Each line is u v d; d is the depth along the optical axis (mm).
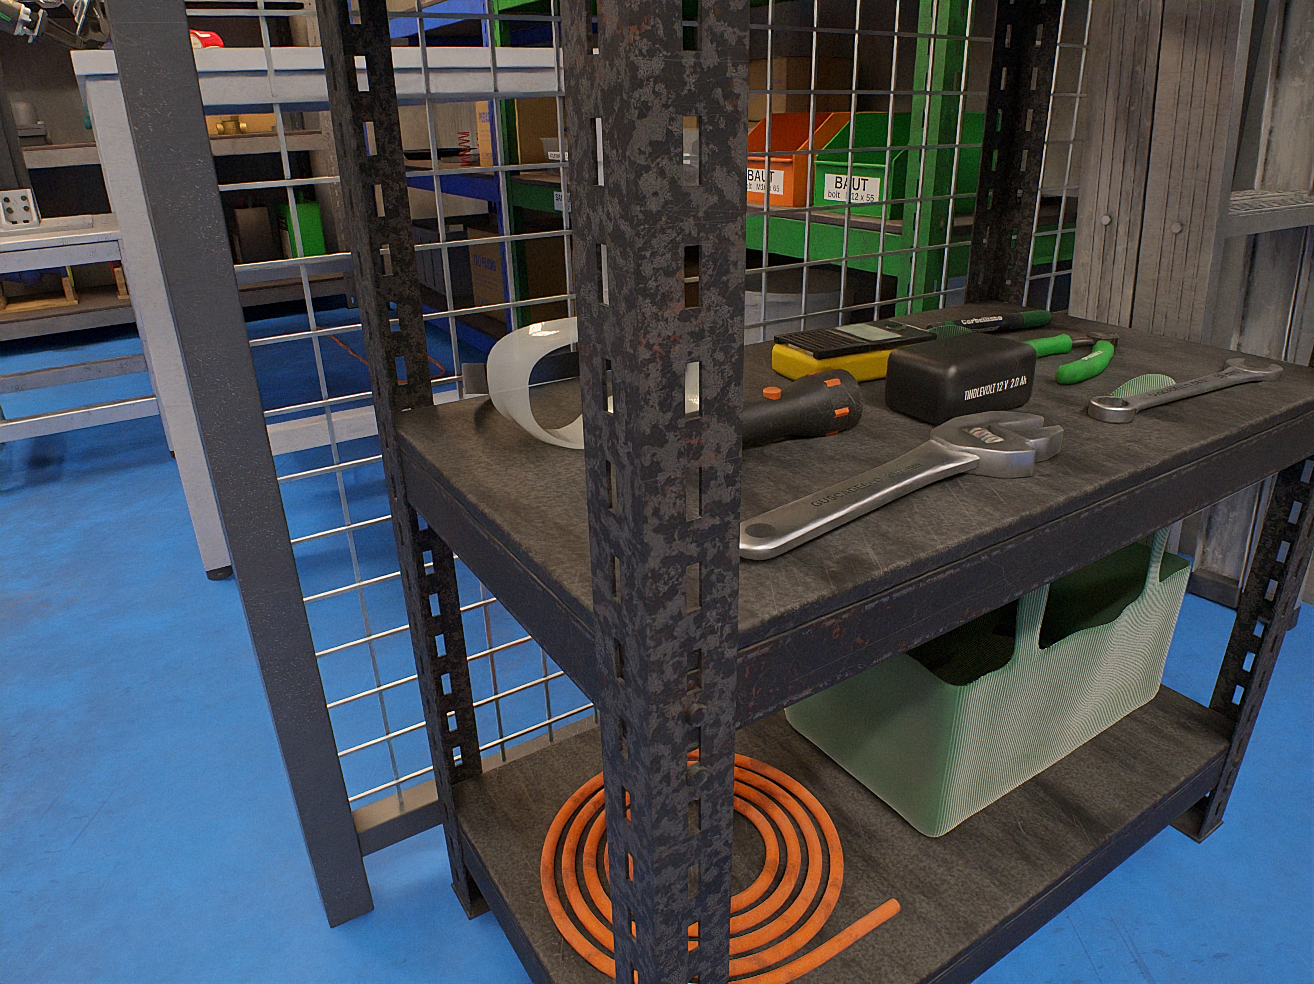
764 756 769
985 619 950
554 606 397
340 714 1019
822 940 594
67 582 1320
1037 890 627
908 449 521
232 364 551
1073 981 684
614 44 244
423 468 540
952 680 862
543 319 2244
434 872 803
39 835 842
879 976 567
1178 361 689
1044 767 730
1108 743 771
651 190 257
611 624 341
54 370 1960
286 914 759
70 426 1670
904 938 594
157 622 1211
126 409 1715
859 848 669
